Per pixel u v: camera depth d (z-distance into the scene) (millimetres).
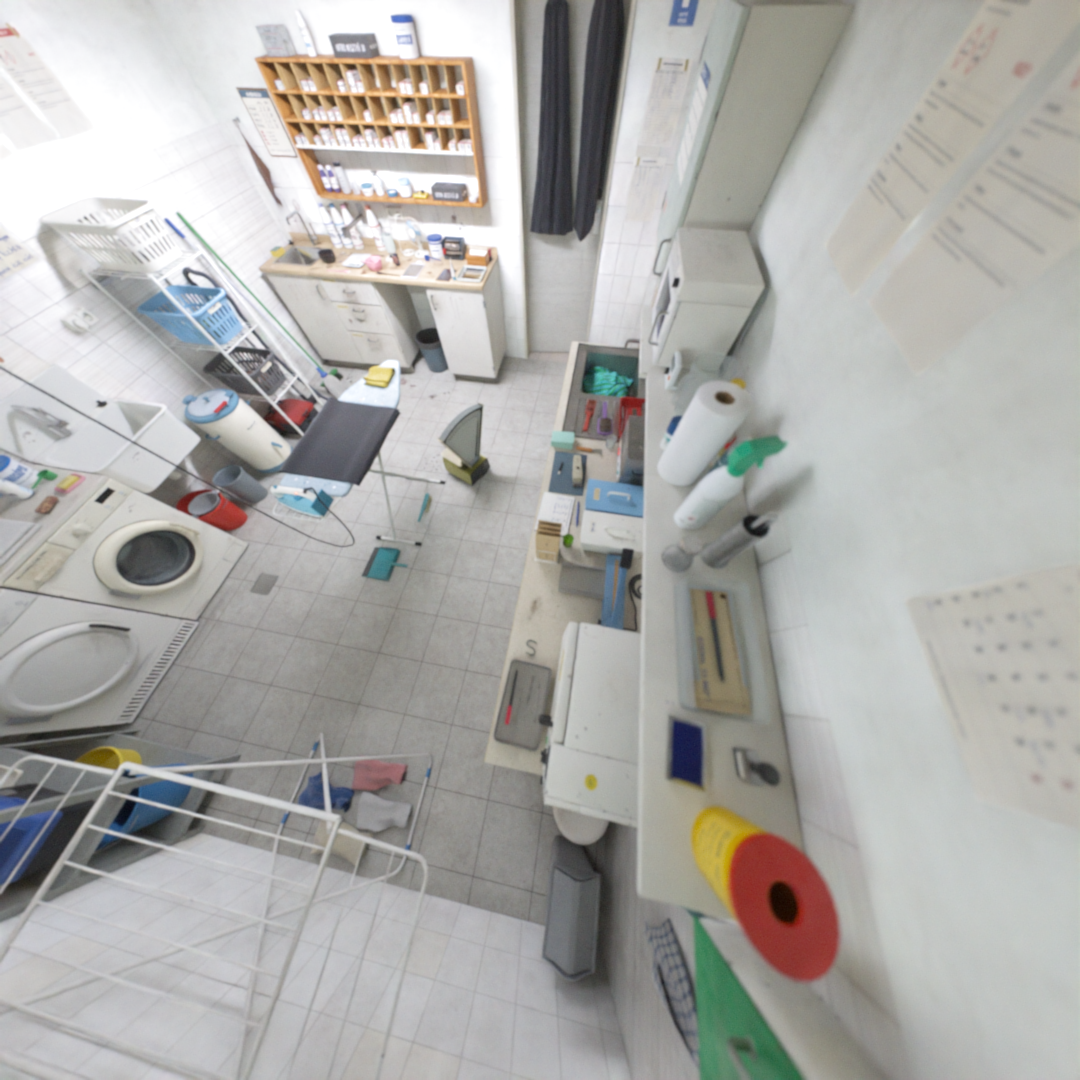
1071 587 261
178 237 2011
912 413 409
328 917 1201
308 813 848
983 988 275
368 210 2340
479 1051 874
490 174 2110
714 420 589
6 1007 727
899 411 426
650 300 2605
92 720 1575
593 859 1469
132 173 1779
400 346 2873
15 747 1330
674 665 584
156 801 1362
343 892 1259
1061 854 247
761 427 743
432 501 2433
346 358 3076
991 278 348
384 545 2256
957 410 361
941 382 381
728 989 417
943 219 408
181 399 2153
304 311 2707
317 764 1649
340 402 1683
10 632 1294
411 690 1811
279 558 2214
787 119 778
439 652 1908
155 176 1870
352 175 2238
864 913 375
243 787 1606
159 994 705
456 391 3040
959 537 341
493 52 1692
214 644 1941
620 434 1521
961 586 333
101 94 1634
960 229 386
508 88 1788
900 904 342
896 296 456
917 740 350
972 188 380
